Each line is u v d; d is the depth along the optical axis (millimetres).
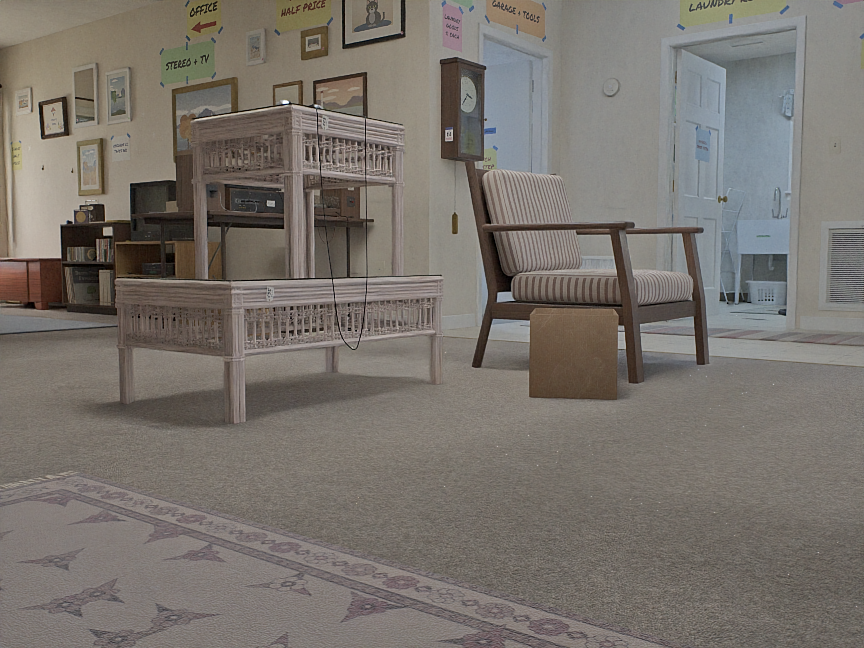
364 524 1558
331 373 3565
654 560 1375
